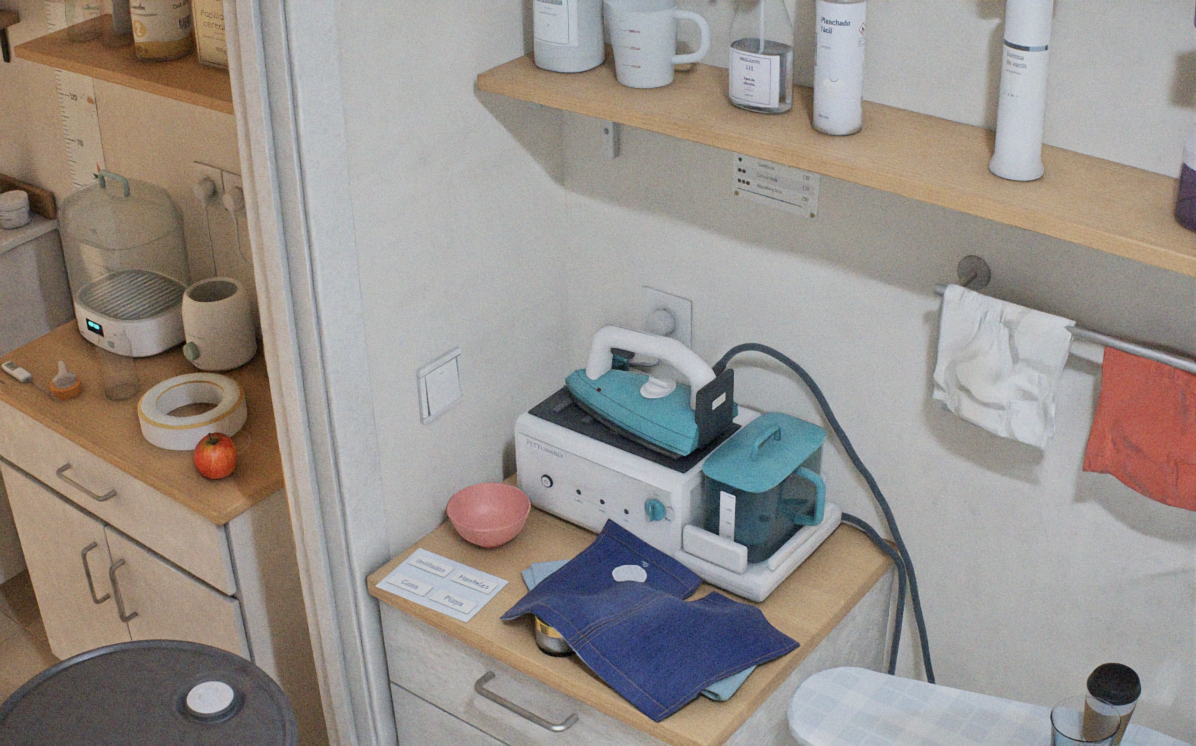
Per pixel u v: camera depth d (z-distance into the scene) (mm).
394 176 1893
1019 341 1724
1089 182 1588
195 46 2502
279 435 1997
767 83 1751
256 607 2446
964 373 1782
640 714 1787
